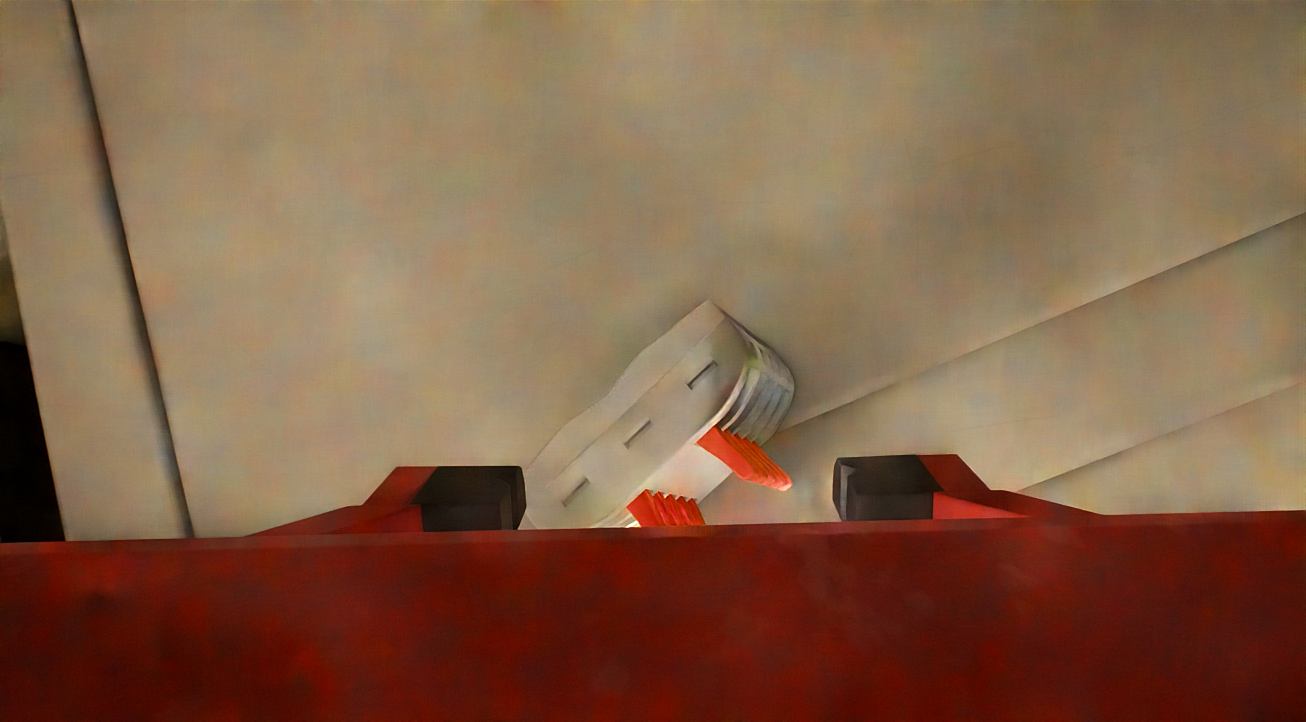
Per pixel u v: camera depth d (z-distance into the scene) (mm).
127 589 67
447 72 199
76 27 235
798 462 169
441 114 198
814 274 172
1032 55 167
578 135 189
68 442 216
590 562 70
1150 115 160
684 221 180
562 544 73
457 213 194
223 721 52
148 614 63
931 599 64
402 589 66
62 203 225
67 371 219
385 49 204
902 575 67
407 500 112
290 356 200
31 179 229
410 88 201
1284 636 59
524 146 192
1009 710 52
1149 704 52
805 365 171
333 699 53
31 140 230
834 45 177
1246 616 61
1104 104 162
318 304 200
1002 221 165
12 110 233
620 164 185
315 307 200
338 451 194
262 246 206
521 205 190
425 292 194
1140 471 154
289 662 57
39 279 224
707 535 74
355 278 198
